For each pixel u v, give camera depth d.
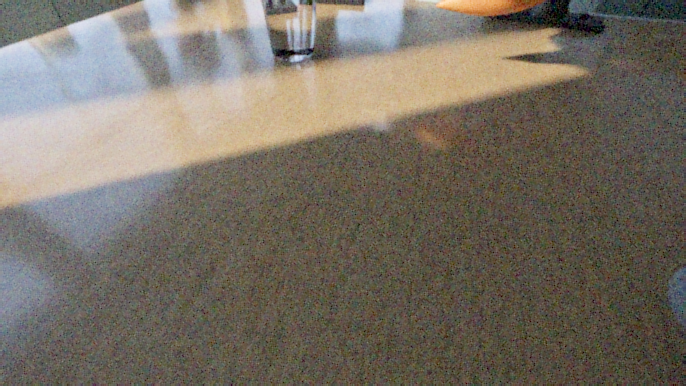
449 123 0.294
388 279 0.174
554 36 0.480
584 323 0.157
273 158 0.253
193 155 0.255
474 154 0.259
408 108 0.314
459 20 0.537
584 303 0.165
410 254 0.187
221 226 0.201
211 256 0.184
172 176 0.236
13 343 0.148
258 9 0.576
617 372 0.141
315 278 0.174
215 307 0.162
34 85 0.344
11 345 0.147
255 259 0.183
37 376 0.138
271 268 0.179
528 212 0.212
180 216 0.207
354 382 0.137
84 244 0.190
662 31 0.503
